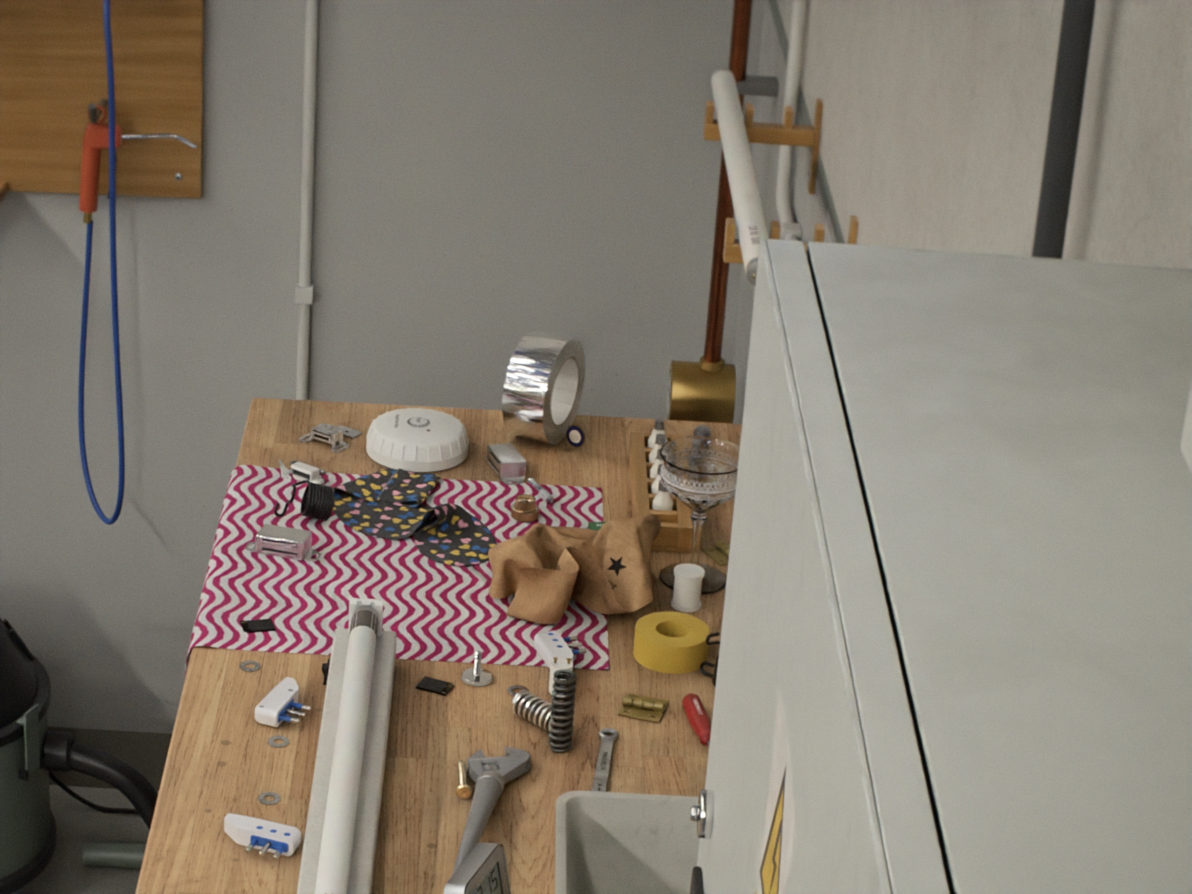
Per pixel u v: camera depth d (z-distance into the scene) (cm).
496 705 268.1
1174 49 134.4
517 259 372.6
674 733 264.7
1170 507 103.2
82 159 360.5
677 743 263.1
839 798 90.1
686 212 368.2
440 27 357.5
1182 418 110.7
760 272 125.6
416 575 290.7
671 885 237.9
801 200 301.6
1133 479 105.3
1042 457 106.6
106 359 382.4
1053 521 101.7
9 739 365.2
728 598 133.6
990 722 88.5
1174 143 134.1
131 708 409.0
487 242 371.7
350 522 300.6
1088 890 80.1
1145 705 89.9
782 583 110.4
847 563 98.0
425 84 361.4
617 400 381.9
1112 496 103.8
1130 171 143.6
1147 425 109.9
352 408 327.7
